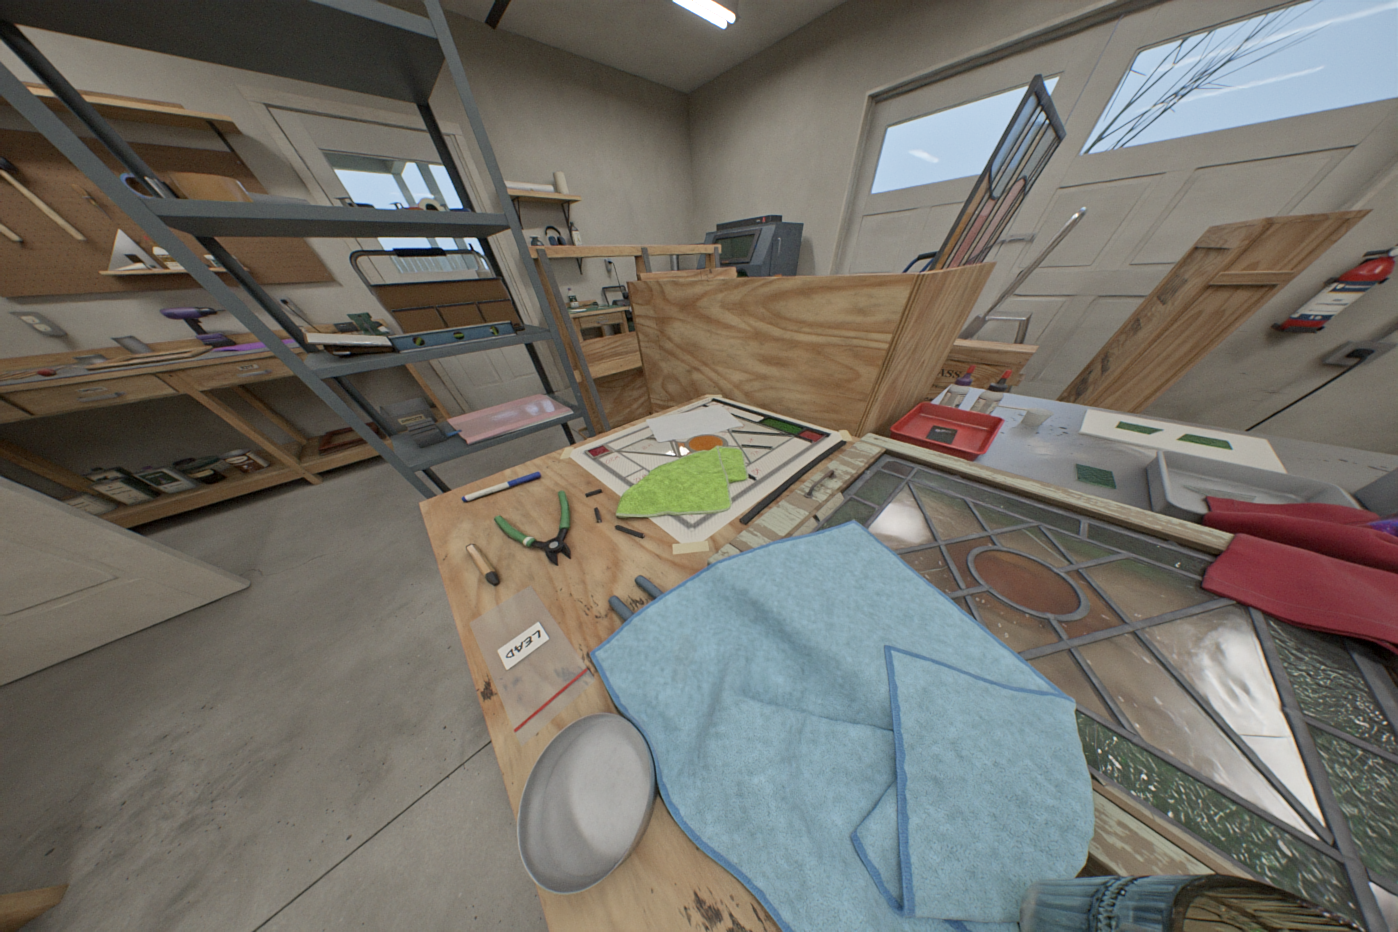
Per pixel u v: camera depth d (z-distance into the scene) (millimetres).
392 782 782
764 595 292
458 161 2112
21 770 842
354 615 1188
